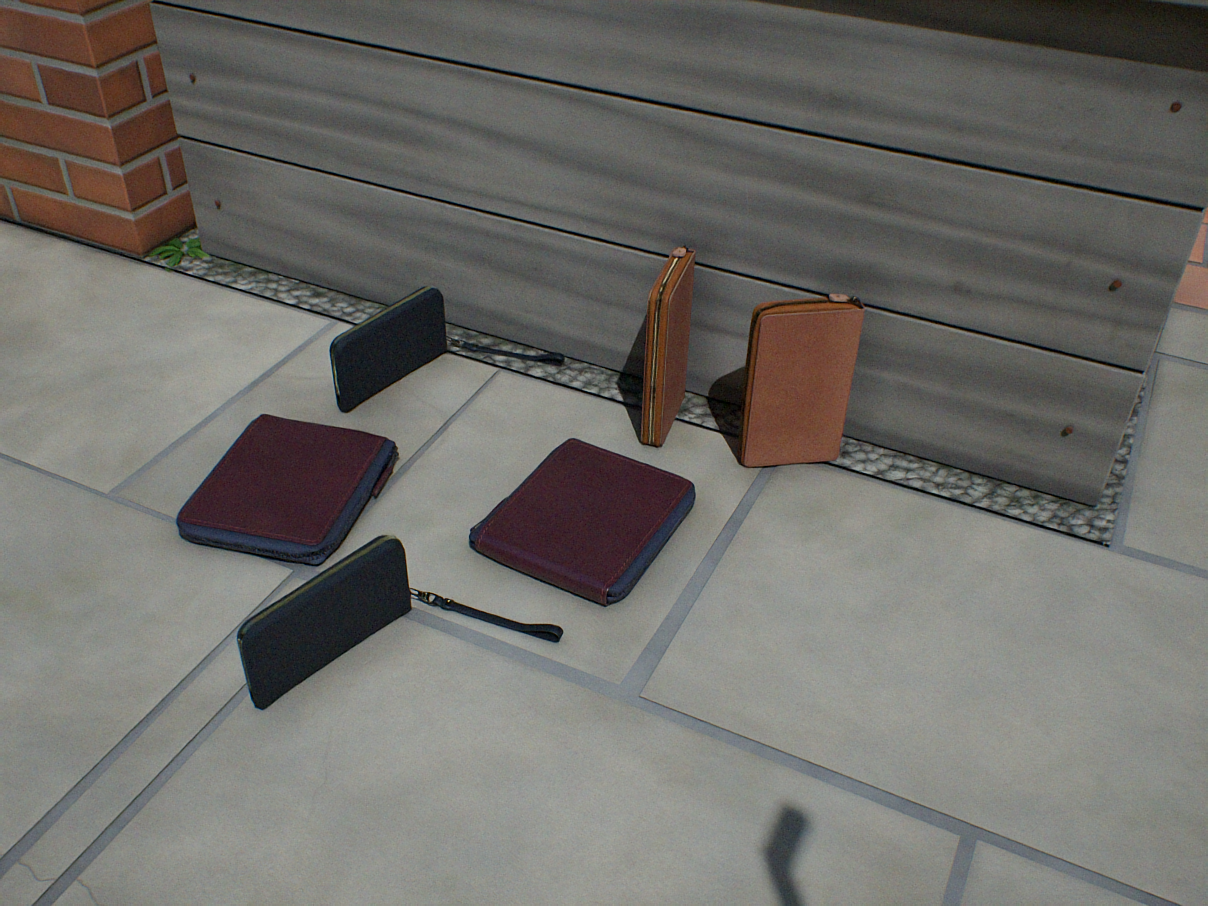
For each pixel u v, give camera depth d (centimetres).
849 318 119.9
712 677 106.5
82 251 166.2
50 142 159.3
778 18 111.4
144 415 136.3
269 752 99.3
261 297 159.7
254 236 159.4
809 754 100.1
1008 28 103.0
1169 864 92.5
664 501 121.7
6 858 91.6
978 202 112.9
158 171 162.4
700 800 96.4
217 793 96.0
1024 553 120.2
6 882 89.7
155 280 160.3
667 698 104.5
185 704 103.2
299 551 115.8
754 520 123.5
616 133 126.0
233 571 116.2
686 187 125.9
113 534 120.2
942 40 106.0
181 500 124.6
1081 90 103.2
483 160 135.7
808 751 100.3
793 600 114.4
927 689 105.9
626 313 138.8
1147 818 95.7
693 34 115.9
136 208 160.7
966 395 124.9
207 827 93.5
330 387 141.3
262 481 123.1
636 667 107.8
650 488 123.2
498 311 147.5
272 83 143.2
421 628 110.8
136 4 151.1
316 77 139.7
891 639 110.6
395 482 128.0
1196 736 102.3
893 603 114.3
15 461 129.7
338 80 138.5
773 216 123.3
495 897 89.2
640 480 124.3
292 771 97.8
